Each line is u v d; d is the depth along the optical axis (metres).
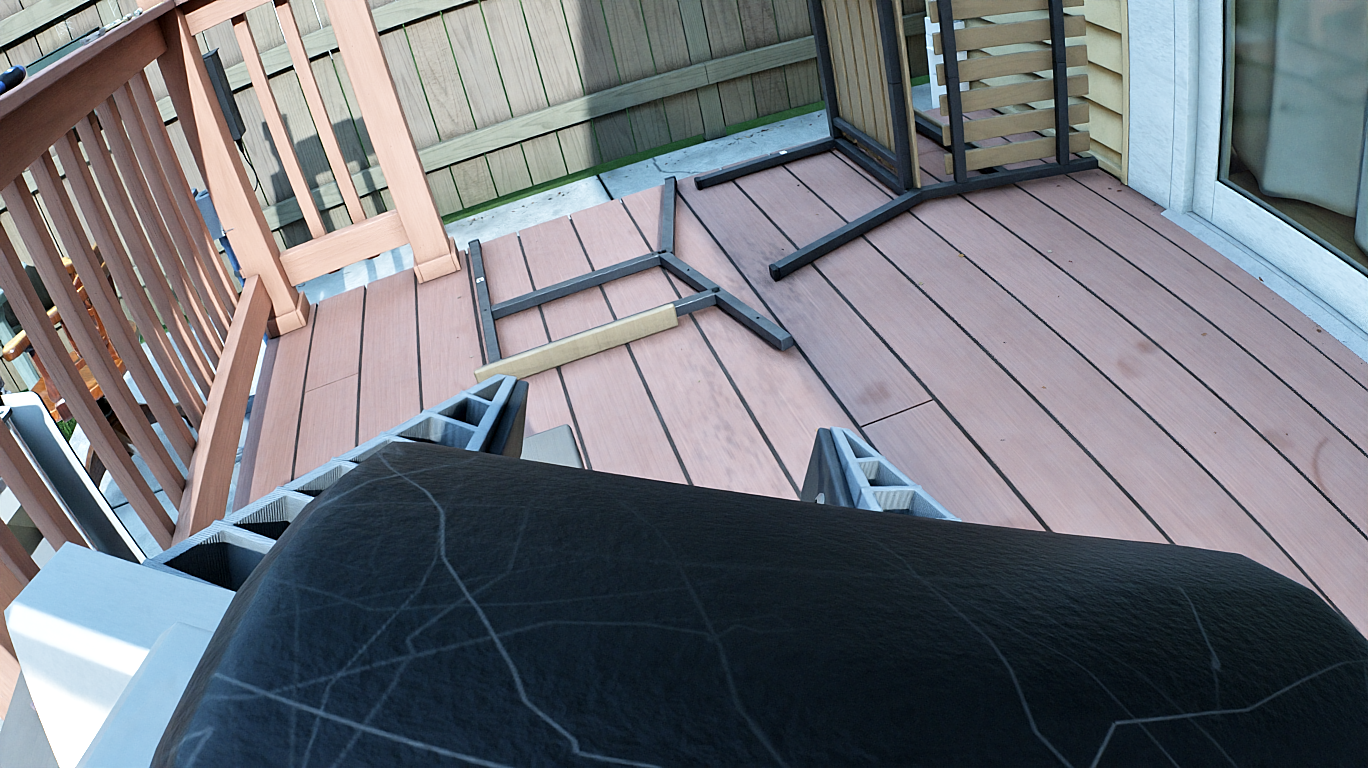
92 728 0.054
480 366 1.780
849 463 0.122
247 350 1.774
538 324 1.866
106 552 1.475
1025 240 1.764
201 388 1.607
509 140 3.330
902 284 1.716
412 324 1.987
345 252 2.103
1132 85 1.716
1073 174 1.964
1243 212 1.547
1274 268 1.496
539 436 0.635
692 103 3.507
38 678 0.052
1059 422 1.318
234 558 0.076
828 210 2.026
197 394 1.515
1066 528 1.146
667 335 1.733
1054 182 1.947
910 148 1.906
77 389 1.054
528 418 1.603
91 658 0.051
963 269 1.718
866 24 1.868
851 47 2.000
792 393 1.511
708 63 3.393
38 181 1.079
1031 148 1.921
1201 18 1.445
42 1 2.394
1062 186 1.924
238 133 1.889
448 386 1.744
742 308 1.682
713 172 2.259
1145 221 1.738
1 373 3.099
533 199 3.489
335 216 3.311
